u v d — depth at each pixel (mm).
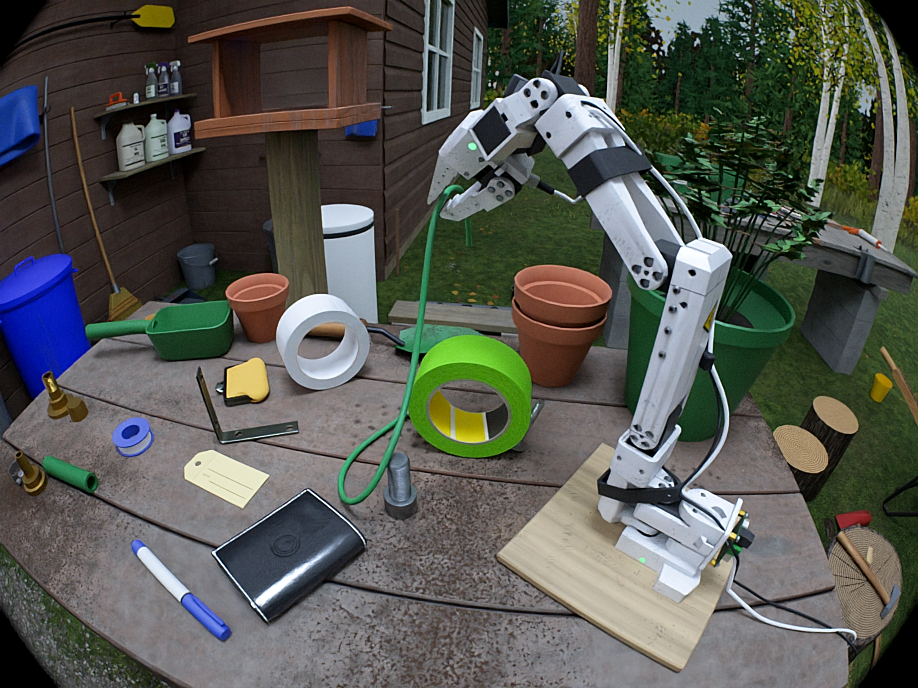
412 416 441
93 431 434
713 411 445
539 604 317
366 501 403
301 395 533
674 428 326
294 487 410
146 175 2279
